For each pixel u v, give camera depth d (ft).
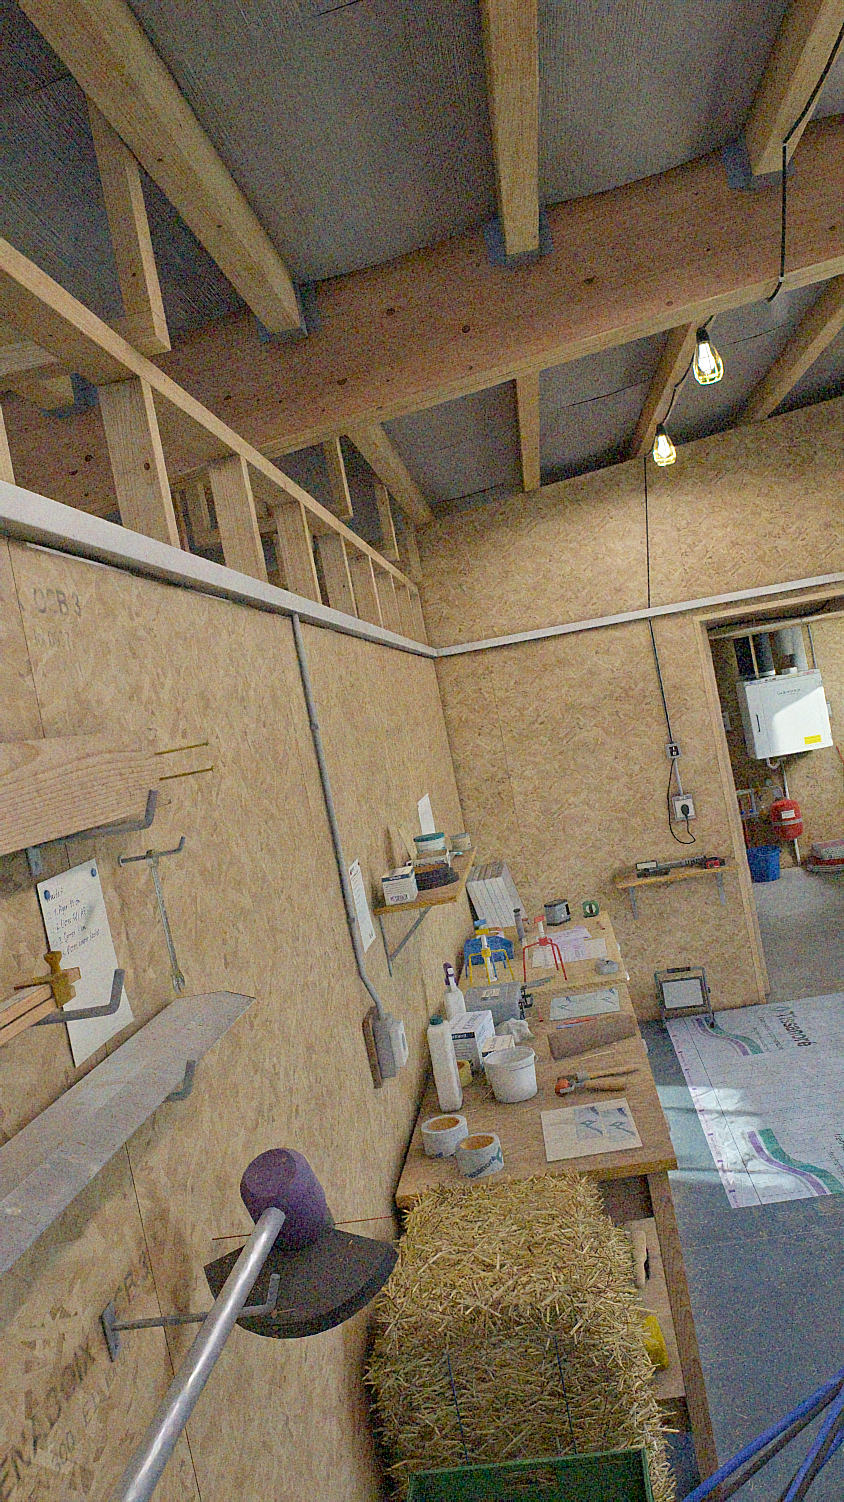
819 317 13.777
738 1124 14.307
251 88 6.135
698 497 18.746
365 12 5.747
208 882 5.327
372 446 13.167
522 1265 6.530
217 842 5.578
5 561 3.807
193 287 8.374
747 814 29.874
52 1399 3.116
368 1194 7.389
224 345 9.159
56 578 4.207
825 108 8.336
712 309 9.009
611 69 6.918
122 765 4.023
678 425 18.846
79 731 4.167
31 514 3.851
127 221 5.708
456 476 17.832
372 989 8.327
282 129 6.610
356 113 6.644
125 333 5.737
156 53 5.663
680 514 18.791
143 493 5.851
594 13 6.287
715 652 30.102
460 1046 10.400
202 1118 4.682
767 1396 8.911
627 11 6.323
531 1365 6.163
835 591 18.567
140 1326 3.502
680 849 19.061
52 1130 3.105
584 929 15.478
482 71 6.678
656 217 8.741
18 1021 2.886
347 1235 4.185
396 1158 8.514
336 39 5.885
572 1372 6.237
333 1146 6.723
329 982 7.403
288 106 6.382
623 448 19.679
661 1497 6.148
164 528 5.848
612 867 19.199
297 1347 5.343
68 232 7.019
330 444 11.572
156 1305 3.901
